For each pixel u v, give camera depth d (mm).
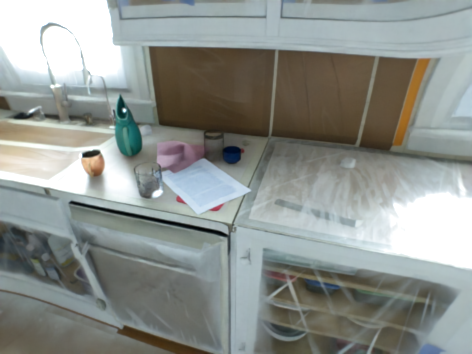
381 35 728
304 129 1253
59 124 1497
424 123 1079
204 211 855
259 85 1212
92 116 1554
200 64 1220
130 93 1398
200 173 1050
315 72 1120
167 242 860
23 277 1547
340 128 1205
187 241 857
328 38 771
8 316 1550
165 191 954
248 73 1193
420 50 720
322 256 809
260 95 1233
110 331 1464
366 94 1106
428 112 1055
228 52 1173
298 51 1098
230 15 823
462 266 671
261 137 1320
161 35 896
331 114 1187
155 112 1433
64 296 1488
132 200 912
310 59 1101
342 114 1173
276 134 1304
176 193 938
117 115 1063
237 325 1126
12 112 1690
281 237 778
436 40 705
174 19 863
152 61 1294
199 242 851
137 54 1293
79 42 1265
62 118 1493
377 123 1140
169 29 884
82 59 1299
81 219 949
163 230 892
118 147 1168
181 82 1303
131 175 1044
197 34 868
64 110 1481
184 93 1322
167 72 1302
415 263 695
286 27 788
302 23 770
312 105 1191
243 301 1030
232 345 1224
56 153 1254
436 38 703
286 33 796
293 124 1256
